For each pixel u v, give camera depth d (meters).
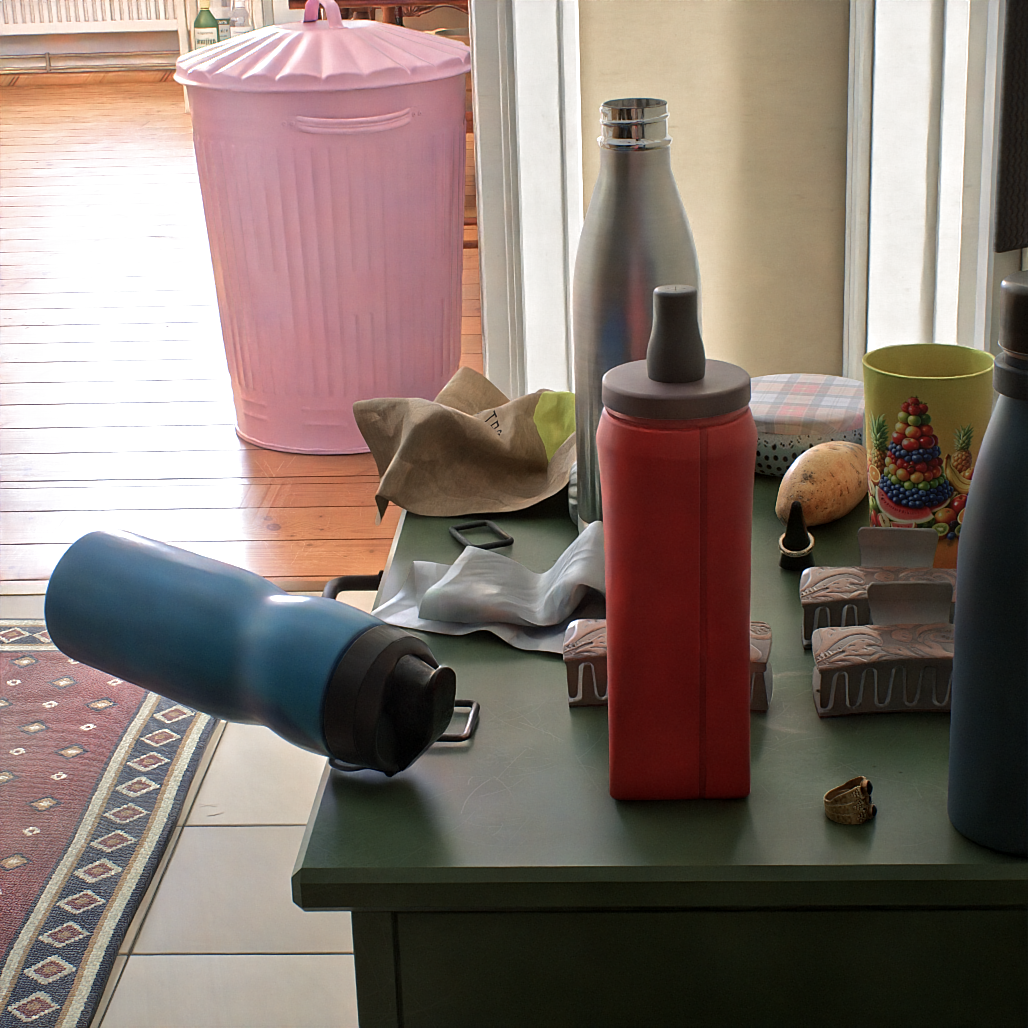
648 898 0.938
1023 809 0.921
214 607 1.045
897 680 1.067
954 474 1.239
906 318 2.539
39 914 1.998
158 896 2.042
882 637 1.076
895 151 2.471
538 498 1.387
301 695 1.005
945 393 1.217
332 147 3.172
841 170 2.595
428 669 1.002
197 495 3.199
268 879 2.066
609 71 2.567
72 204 5.509
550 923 0.954
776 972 0.957
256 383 3.377
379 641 1.006
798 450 1.421
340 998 1.858
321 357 3.307
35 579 2.880
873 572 1.164
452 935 0.959
